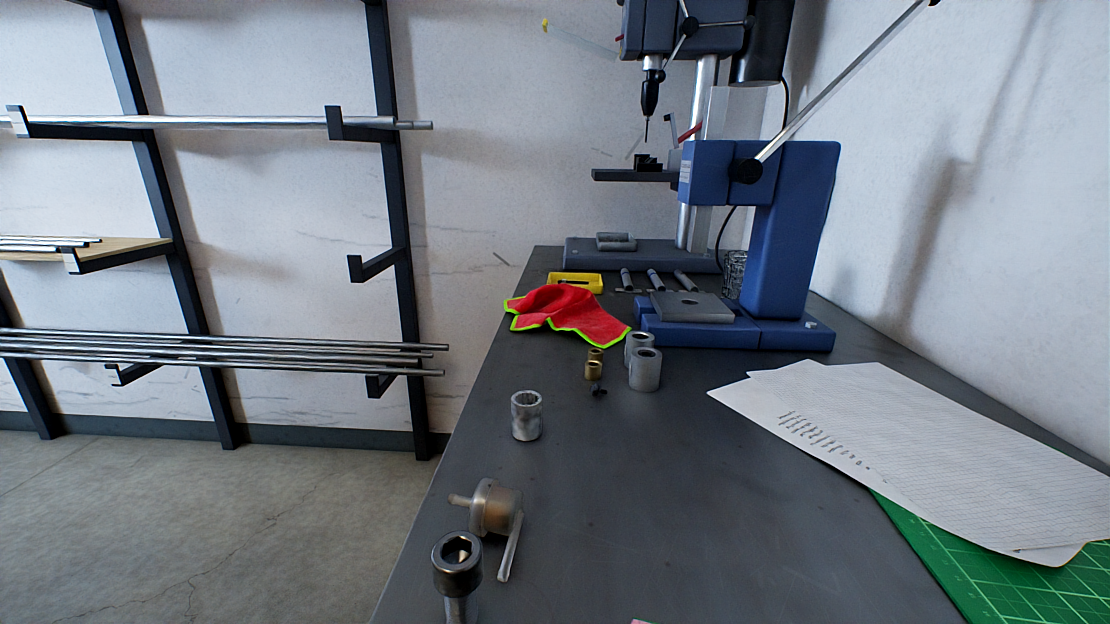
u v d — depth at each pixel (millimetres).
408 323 1500
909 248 691
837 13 905
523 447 439
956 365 601
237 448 1763
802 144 597
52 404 1800
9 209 1515
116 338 1666
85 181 1460
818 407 509
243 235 1486
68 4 1278
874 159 779
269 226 1468
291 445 1781
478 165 1351
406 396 1661
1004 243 540
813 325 654
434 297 1513
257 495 1523
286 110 1336
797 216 628
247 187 1427
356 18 1237
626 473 405
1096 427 440
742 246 1370
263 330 1607
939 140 641
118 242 1381
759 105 1239
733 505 369
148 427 1802
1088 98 456
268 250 1498
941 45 643
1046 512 359
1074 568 311
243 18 1258
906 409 506
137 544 1331
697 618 279
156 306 1605
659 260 1071
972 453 429
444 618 277
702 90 1029
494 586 298
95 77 1343
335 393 1680
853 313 823
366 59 1271
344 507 1475
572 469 409
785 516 358
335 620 1120
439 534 338
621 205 1361
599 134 1295
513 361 620
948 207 622
